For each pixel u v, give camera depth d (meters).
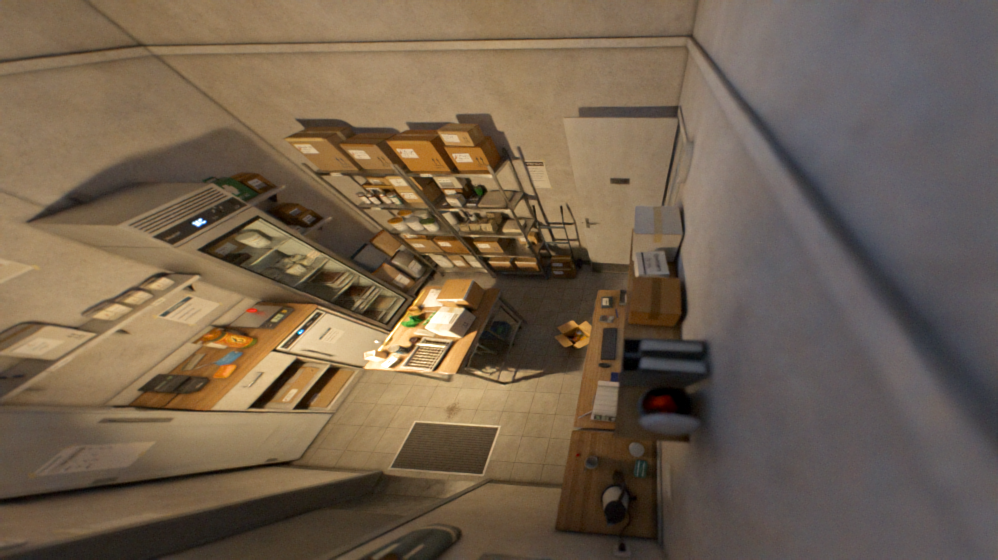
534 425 2.363
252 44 1.608
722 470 0.583
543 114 1.897
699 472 0.740
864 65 0.287
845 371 0.281
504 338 2.796
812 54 0.379
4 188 1.316
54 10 1.396
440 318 1.869
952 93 0.203
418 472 2.146
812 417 0.323
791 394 0.367
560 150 2.149
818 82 0.361
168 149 1.765
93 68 1.505
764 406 0.433
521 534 1.205
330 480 1.812
